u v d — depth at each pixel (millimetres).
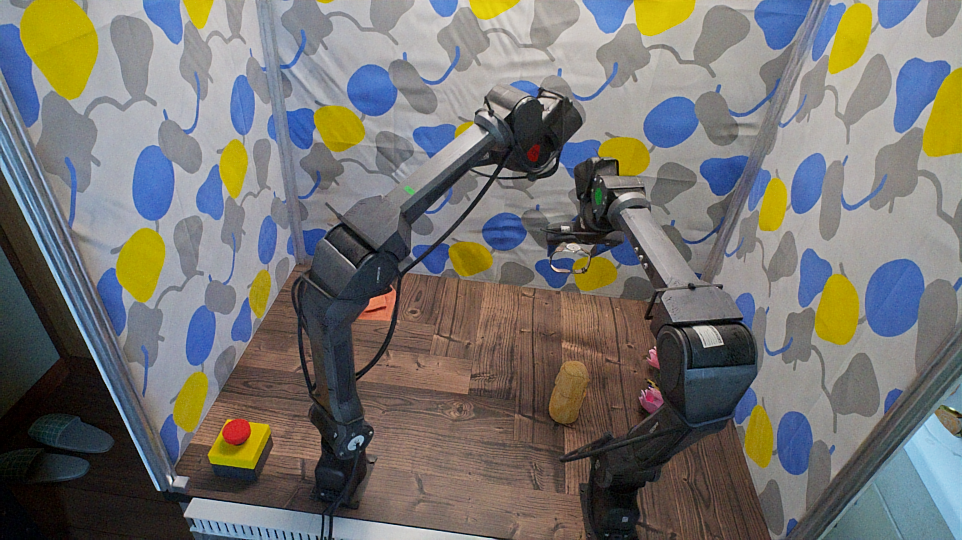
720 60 976
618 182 770
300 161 1181
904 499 995
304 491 882
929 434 964
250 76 994
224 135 928
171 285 828
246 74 978
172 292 833
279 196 1182
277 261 1213
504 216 1209
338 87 1076
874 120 746
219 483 883
